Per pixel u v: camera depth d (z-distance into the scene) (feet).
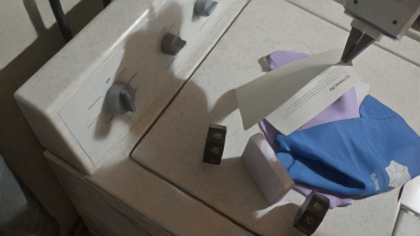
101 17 2.110
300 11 3.106
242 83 2.694
